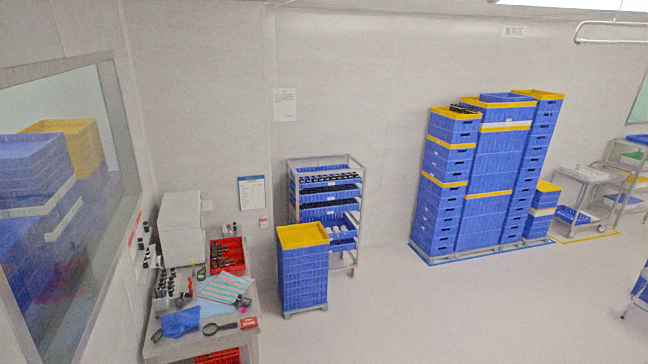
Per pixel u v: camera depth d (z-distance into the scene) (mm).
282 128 3204
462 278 3589
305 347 2742
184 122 2548
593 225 4719
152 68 2350
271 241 3186
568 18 3274
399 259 3866
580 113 4279
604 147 4661
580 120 4327
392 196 3910
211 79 2488
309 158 3315
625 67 4198
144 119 2457
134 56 2291
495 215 3849
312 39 2971
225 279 2281
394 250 4027
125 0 2162
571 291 3454
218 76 2494
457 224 3725
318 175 3074
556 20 3605
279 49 2922
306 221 3579
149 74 2359
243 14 2386
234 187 2869
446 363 2644
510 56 3645
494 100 3351
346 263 3771
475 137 3327
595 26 3822
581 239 4371
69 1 1367
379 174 3737
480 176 3548
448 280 3553
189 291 2152
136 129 2277
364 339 2830
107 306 1427
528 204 3951
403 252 3995
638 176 4346
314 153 3403
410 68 3355
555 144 4362
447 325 2994
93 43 1598
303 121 3238
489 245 4022
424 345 2792
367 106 3375
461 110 3399
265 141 2792
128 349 1646
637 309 3252
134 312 1805
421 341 2828
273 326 2930
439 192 3516
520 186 3786
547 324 3042
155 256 2279
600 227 4505
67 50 1293
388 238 4144
